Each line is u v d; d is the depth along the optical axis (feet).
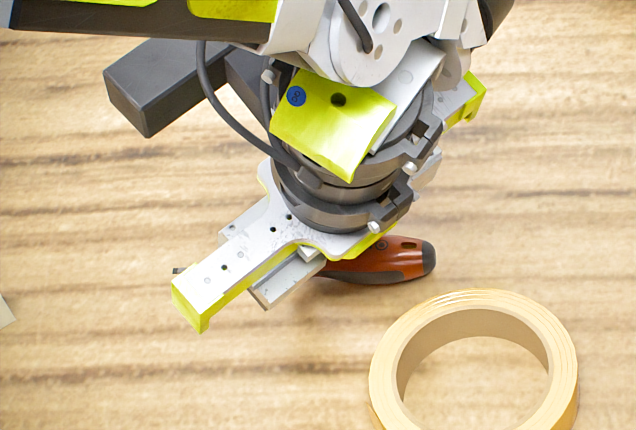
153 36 1.368
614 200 2.500
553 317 2.255
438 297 2.317
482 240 2.487
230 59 2.082
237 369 2.385
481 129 2.665
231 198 2.649
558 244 2.454
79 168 2.767
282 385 2.348
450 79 1.990
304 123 1.816
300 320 2.433
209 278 2.089
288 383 2.349
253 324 2.443
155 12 1.354
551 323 2.248
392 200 2.091
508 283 2.415
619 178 2.531
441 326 2.310
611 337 2.309
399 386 2.258
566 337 2.226
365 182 1.960
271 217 2.137
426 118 1.895
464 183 2.582
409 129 1.871
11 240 2.667
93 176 2.746
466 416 2.252
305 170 1.962
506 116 2.678
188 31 1.406
